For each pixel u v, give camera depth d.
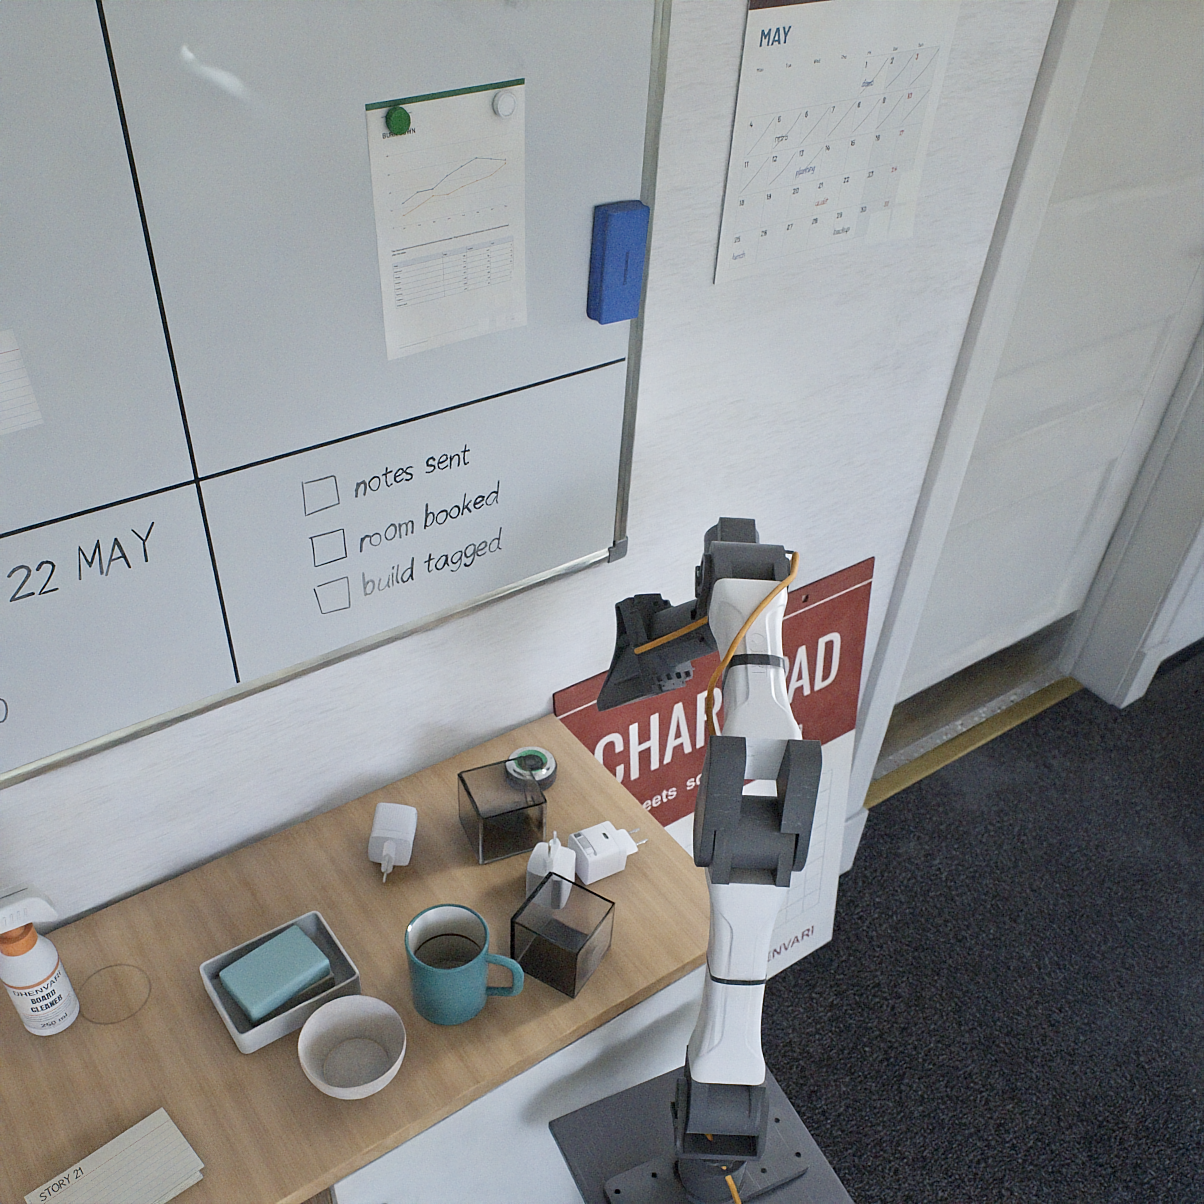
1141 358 2.230
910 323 1.497
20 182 0.808
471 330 1.095
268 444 1.041
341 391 1.053
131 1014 1.166
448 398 1.126
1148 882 2.407
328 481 1.101
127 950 1.220
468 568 1.275
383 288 1.016
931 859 2.418
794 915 2.131
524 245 1.074
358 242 0.978
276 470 1.061
